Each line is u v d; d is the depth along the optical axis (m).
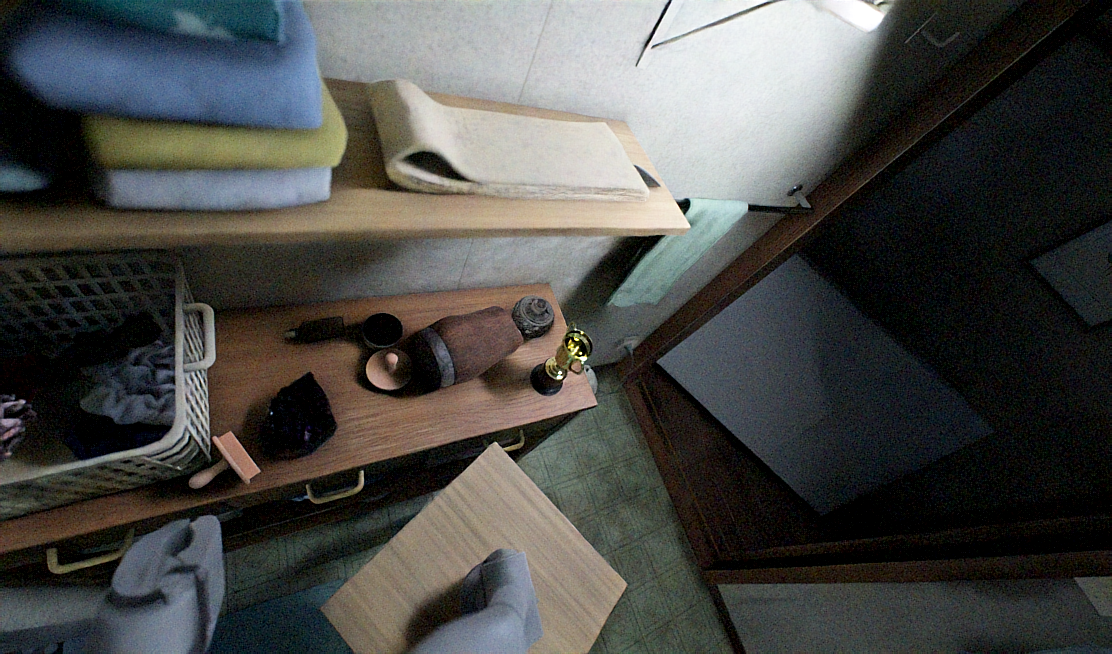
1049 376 1.529
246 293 0.723
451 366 0.731
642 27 0.540
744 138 0.820
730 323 1.780
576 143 0.543
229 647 1.041
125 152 0.256
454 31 0.467
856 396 1.658
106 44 0.231
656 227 0.552
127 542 0.597
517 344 0.818
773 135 0.842
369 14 0.424
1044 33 0.719
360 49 0.450
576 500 1.617
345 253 0.724
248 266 0.669
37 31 0.215
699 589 1.615
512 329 0.812
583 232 0.503
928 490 1.912
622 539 1.605
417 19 0.443
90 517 0.531
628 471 1.768
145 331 0.595
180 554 0.349
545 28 0.500
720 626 1.570
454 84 0.524
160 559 0.341
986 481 1.723
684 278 1.357
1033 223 1.522
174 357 0.657
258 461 0.637
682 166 0.833
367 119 0.450
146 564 0.334
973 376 1.728
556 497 1.594
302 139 0.304
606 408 1.890
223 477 0.610
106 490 0.530
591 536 1.566
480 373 0.792
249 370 0.698
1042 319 1.530
